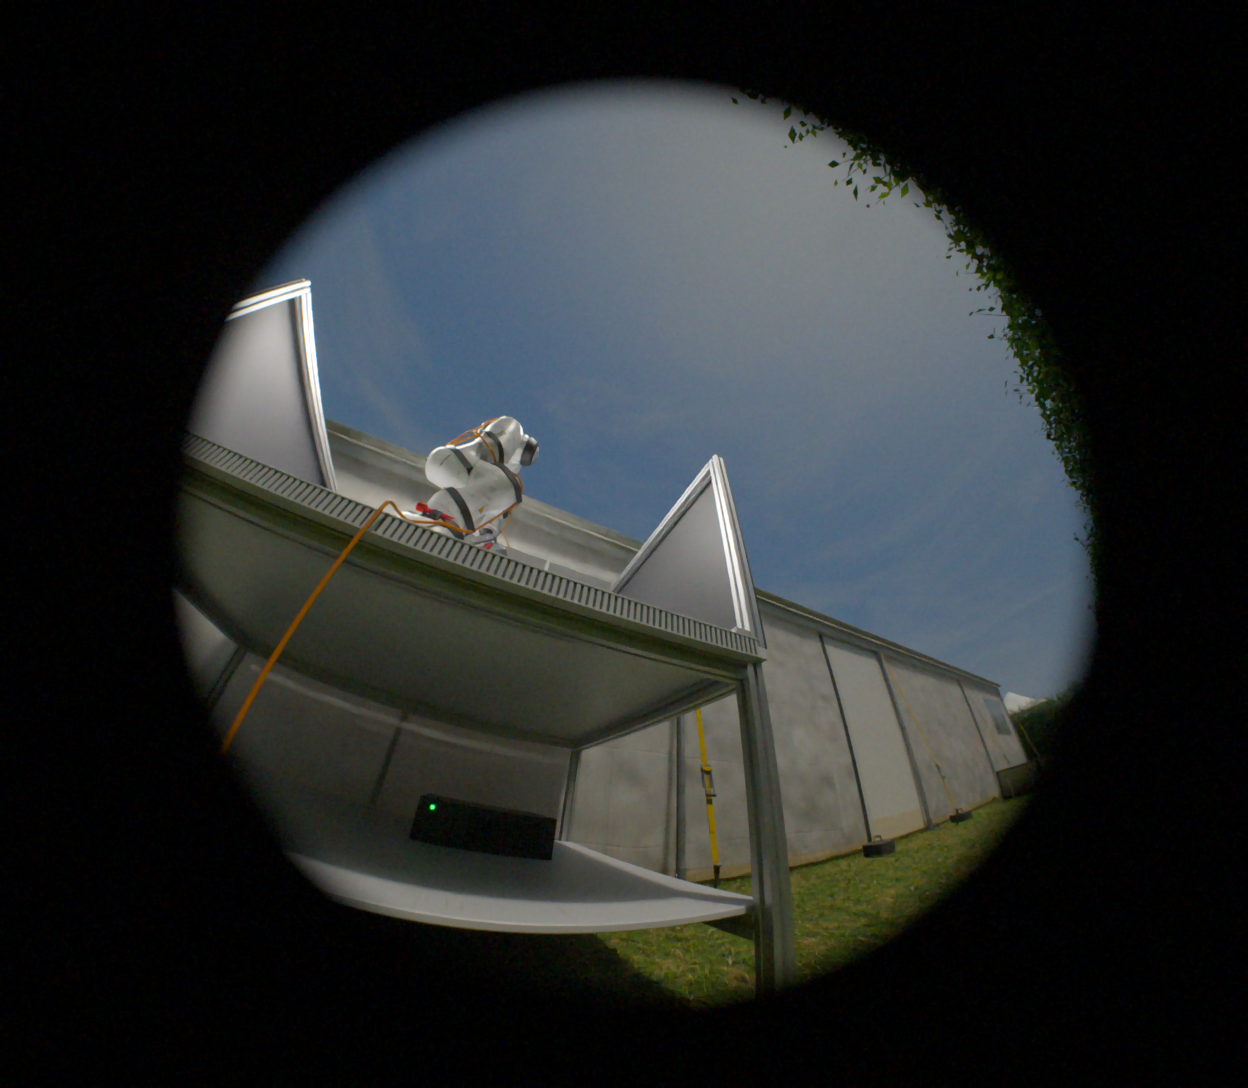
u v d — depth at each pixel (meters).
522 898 0.373
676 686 0.810
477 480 0.755
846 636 3.380
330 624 0.717
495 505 0.794
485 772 1.302
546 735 1.416
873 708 2.898
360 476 1.852
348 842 0.409
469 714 1.266
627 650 0.558
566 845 1.045
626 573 1.720
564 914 0.333
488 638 0.667
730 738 1.998
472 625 0.628
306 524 0.404
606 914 0.350
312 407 1.052
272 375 0.802
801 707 2.459
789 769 2.039
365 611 0.633
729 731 2.029
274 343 0.751
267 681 1.035
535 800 1.323
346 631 0.736
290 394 0.921
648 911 0.373
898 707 3.071
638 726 0.979
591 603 0.519
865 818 2.014
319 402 1.058
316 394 1.027
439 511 0.626
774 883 0.389
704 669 0.606
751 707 0.593
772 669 2.575
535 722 1.239
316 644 0.861
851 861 1.551
